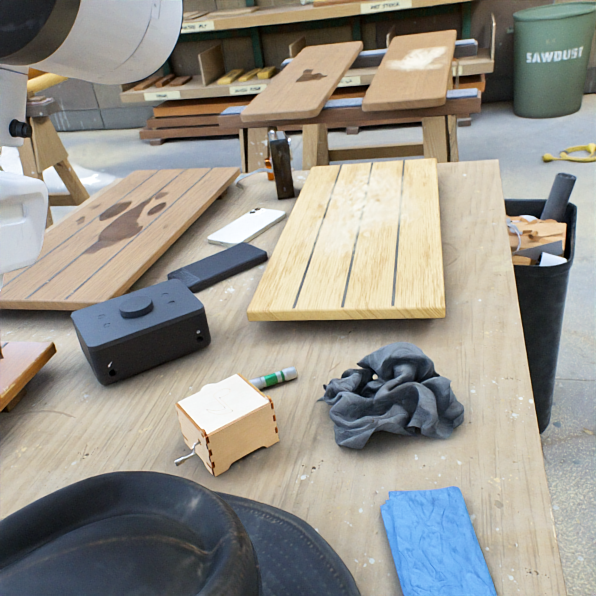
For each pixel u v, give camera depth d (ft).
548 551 1.625
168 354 2.527
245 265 3.218
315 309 2.551
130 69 1.310
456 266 2.991
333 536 1.733
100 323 2.514
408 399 2.100
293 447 2.049
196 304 2.555
